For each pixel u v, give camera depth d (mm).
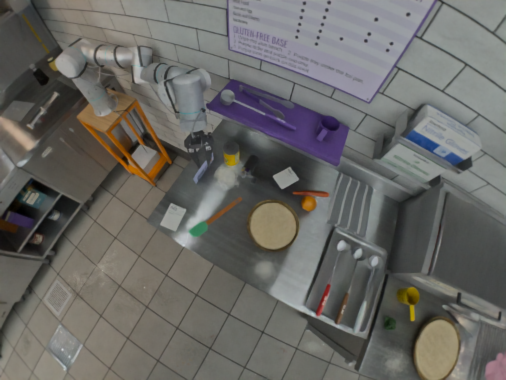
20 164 937
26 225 1156
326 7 458
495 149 481
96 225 1650
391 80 541
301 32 550
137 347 1245
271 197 902
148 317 1355
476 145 446
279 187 926
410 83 512
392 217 878
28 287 1330
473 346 584
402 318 674
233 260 774
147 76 854
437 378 531
